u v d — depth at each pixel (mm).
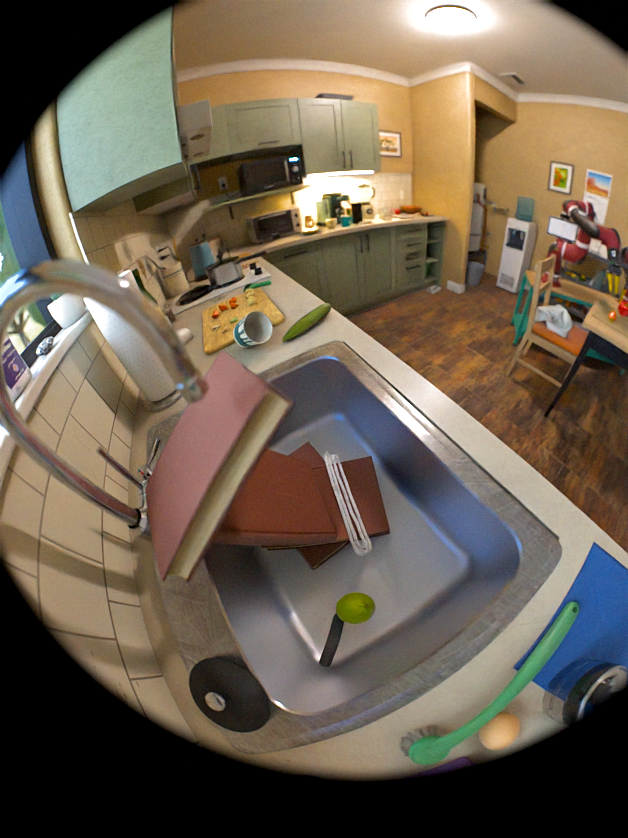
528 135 1707
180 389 156
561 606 144
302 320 601
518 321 2002
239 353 573
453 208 2273
